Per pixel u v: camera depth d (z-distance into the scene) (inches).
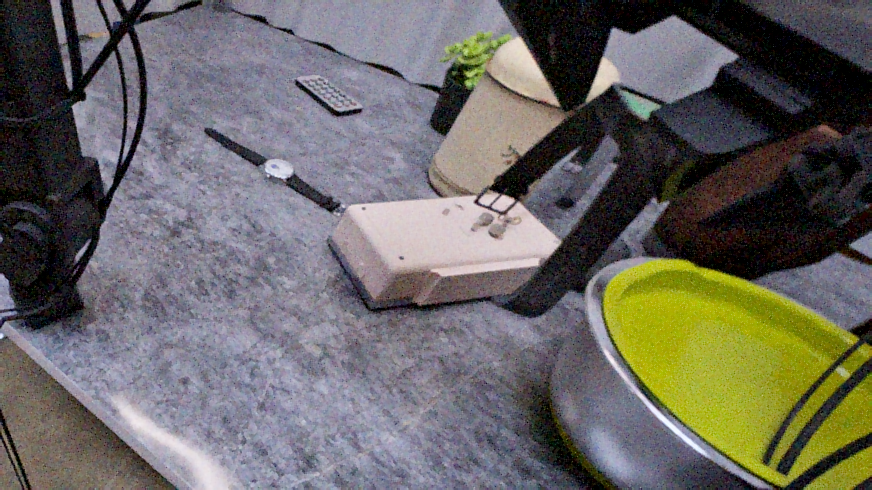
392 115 30.04
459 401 16.70
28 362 50.86
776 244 19.26
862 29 5.25
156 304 18.22
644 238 23.63
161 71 30.90
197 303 18.45
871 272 24.07
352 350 17.70
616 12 7.14
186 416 15.32
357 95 31.39
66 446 45.36
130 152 13.54
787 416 11.70
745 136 6.02
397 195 24.43
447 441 15.64
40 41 10.59
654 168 7.77
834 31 5.37
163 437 14.79
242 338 17.56
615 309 13.34
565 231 23.82
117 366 16.28
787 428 11.56
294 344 17.62
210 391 16.00
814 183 14.46
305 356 17.31
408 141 28.12
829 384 13.25
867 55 5.12
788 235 19.04
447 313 19.39
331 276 20.13
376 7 32.53
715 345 13.81
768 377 13.20
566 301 20.53
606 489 15.09
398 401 16.46
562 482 15.10
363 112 29.93
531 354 18.41
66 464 44.26
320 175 24.94
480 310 19.68
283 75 32.26
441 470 14.97
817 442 11.95
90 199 14.10
